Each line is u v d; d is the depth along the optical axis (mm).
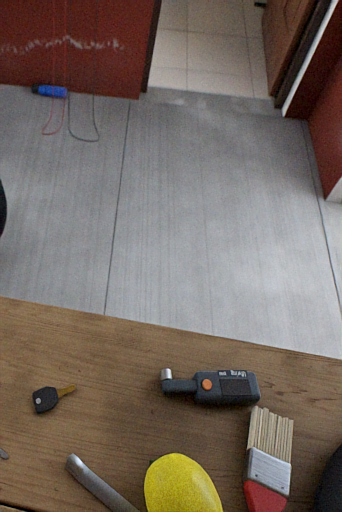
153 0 1864
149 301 1603
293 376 464
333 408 445
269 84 2232
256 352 480
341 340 1507
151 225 1796
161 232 1775
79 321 504
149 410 448
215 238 1754
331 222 1788
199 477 346
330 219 1797
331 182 1816
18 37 2118
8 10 2026
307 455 422
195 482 341
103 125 2143
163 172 1960
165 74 2359
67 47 2107
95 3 1923
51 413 448
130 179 1941
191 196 1879
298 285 1629
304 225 1782
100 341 490
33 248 1744
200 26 2615
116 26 1981
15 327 501
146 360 477
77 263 1700
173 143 2063
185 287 1633
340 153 1772
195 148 2041
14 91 2304
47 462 422
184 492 337
